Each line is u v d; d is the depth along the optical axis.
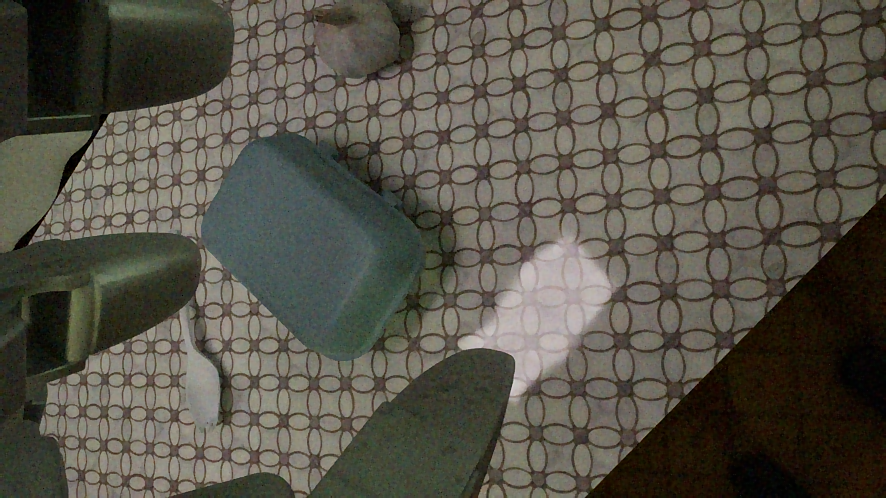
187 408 0.526
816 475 1.010
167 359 0.540
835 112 0.348
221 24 0.133
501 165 0.427
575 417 0.394
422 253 0.410
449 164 0.443
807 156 0.352
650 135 0.388
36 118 0.111
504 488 0.409
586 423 0.390
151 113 0.571
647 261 0.383
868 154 0.340
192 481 0.518
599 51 0.405
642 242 0.385
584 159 0.404
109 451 0.560
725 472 1.065
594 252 0.396
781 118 0.358
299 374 0.482
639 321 0.382
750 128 0.365
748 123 0.365
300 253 0.409
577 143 0.406
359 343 0.416
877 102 0.340
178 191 0.550
